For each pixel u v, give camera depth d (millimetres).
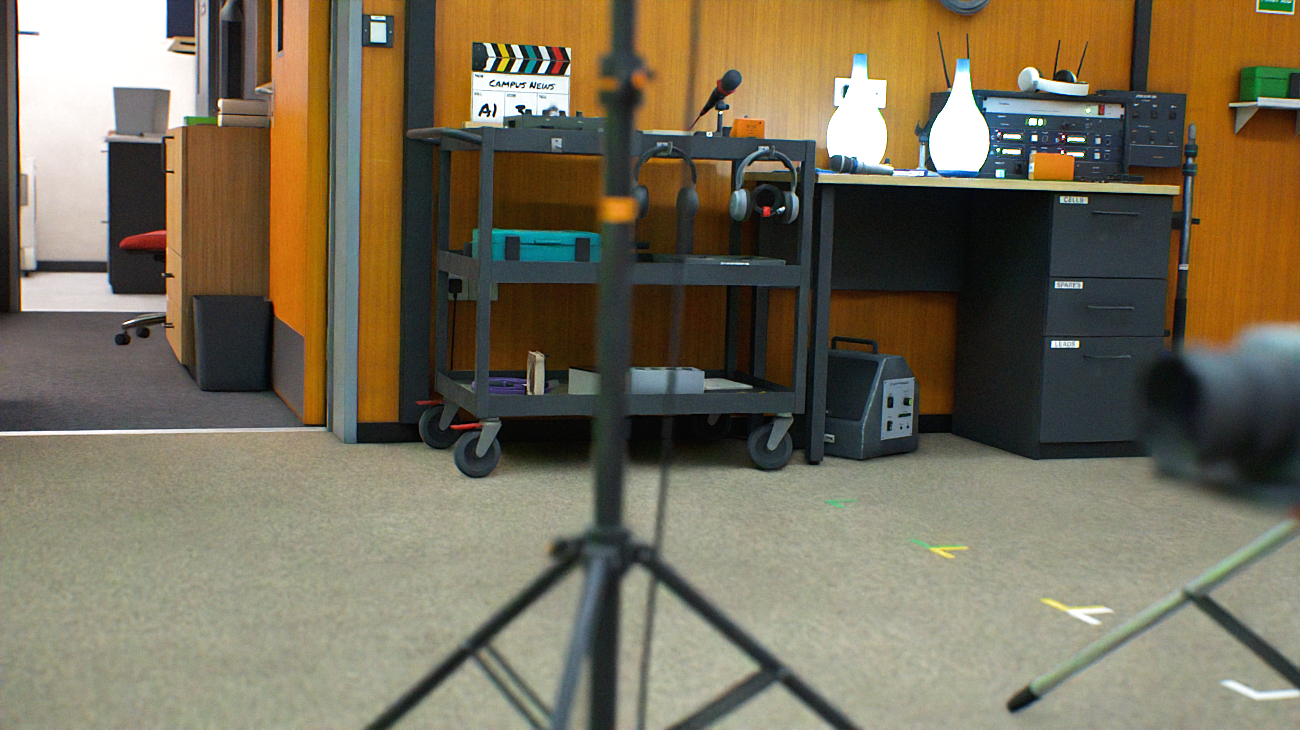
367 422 4878
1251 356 1090
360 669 2685
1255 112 5715
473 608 3082
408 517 3866
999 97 5038
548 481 4376
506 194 4936
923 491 4411
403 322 4831
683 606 3147
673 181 5093
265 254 6130
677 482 4423
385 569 3359
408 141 4767
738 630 1907
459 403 4543
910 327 5401
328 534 3660
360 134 4784
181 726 2387
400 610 3052
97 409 5366
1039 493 4438
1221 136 5684
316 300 5116
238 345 5885
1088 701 2644
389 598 3134
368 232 4823
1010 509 4204
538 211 4973
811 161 4557
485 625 1978
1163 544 3845
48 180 11569
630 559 1849
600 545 1830
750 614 3105
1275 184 5774
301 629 2905
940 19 5308
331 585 3217
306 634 2875
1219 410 1057
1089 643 2984
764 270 4552
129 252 7134
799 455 4923
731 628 1903
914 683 2709
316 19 5019
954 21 5324
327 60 5043
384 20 4759
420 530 3732
